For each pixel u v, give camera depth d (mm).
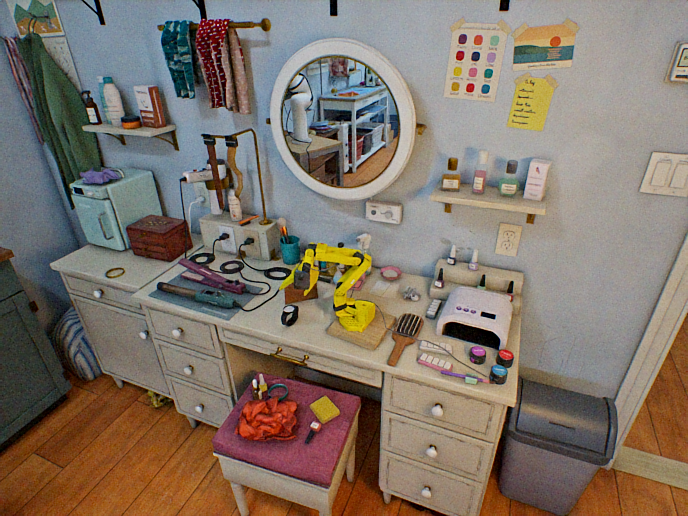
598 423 1288
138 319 1623
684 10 947
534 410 1348
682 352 2213
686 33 964
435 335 1239
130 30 1551
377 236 1558
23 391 1742
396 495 1427
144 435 1824
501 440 1769
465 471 1231
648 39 996
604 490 1566
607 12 1003
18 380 1715
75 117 1793
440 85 1227
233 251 1693
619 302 1323
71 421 1894
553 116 1152
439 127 1285
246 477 1308
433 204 1412
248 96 1438
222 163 1603
